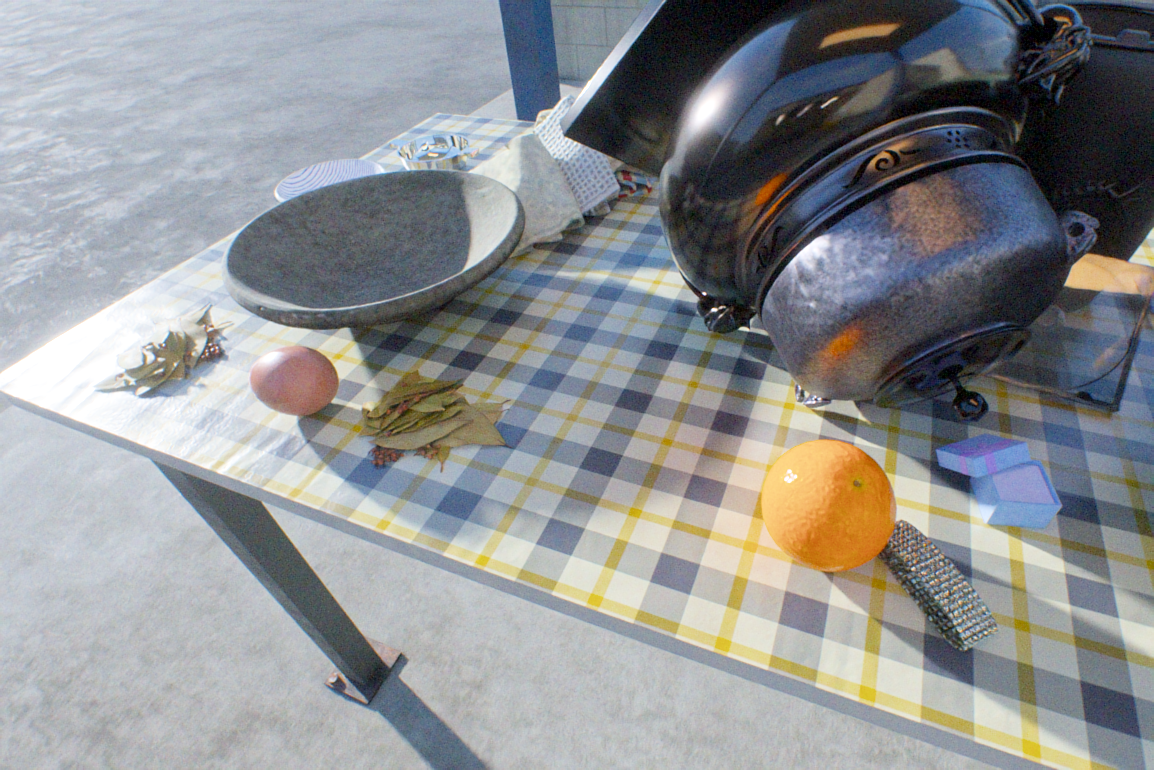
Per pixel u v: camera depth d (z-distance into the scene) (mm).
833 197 380
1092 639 347
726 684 1061
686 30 467
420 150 898
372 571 1256
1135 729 311
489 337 586
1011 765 322
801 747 981
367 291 638
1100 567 380
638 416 498
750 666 357
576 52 3639
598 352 562
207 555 1299
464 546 413
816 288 382
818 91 354
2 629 1180
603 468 459
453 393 526
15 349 1894
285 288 586
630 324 592
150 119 3577
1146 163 453
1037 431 468
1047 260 352
